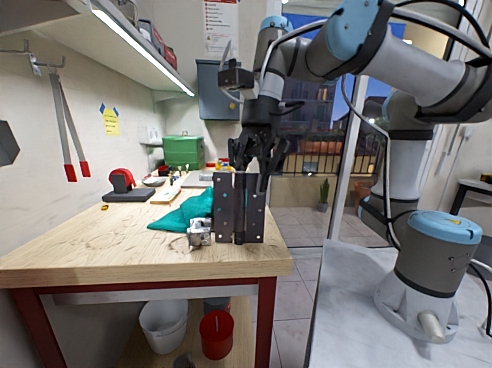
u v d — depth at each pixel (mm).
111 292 427
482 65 285
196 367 680
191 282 395
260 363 489
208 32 1169
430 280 327
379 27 229
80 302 428
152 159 1091
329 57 268
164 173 943
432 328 308
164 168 964
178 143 1027
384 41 246
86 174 538
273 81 339
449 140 1529
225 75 290
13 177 391
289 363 964
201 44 1185
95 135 630
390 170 413
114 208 571
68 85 525
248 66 1245
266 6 1156
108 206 584
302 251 1794
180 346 743
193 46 1185
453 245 300
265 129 352
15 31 329
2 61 373
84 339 579
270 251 390
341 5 224
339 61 267
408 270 351
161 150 1234
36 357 436
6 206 379
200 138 1137
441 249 309
